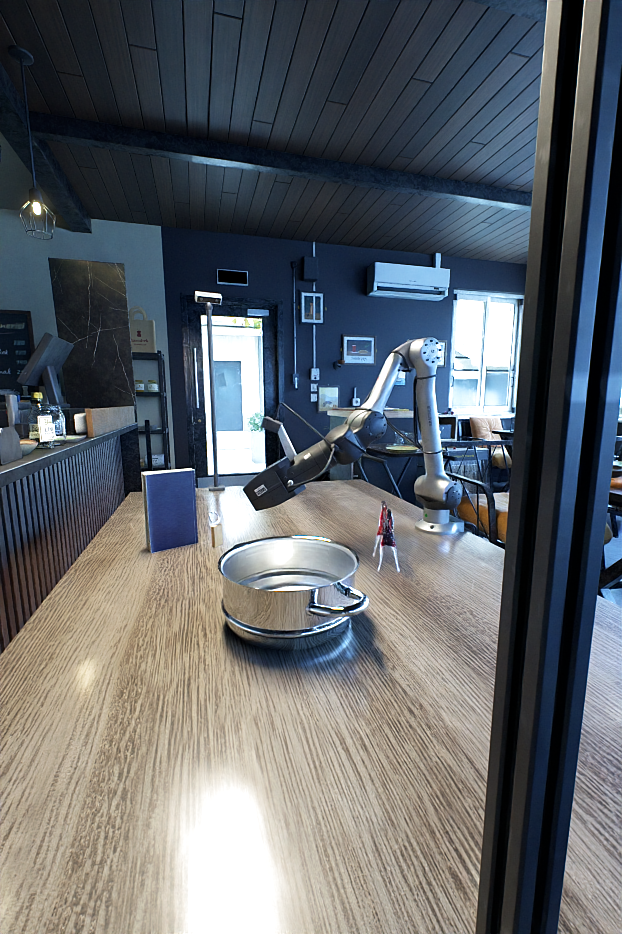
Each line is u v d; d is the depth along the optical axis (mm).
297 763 378
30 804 340
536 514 129
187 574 791
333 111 2304
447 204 3404
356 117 2354
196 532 960
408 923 262
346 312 4409
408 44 1873
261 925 261
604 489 119
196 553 900
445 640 570
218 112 2308
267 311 4292
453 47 1890
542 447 125
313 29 1795
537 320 120
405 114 2331
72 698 462
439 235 4043
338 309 4380
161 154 2526
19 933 258
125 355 2646
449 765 375
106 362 2626
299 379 4384
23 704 453
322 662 523
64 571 1523
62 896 277
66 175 2944
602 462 117
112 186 3097
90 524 1906
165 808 336
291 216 3613
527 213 3574
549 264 117
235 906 271
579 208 105
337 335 4422
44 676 499
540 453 126
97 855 302
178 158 2569
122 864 296
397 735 409
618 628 598
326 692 469
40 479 1331
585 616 125
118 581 762
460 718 430
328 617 542
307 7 1695
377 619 626
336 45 1877
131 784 358
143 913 267
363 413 892
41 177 2743
